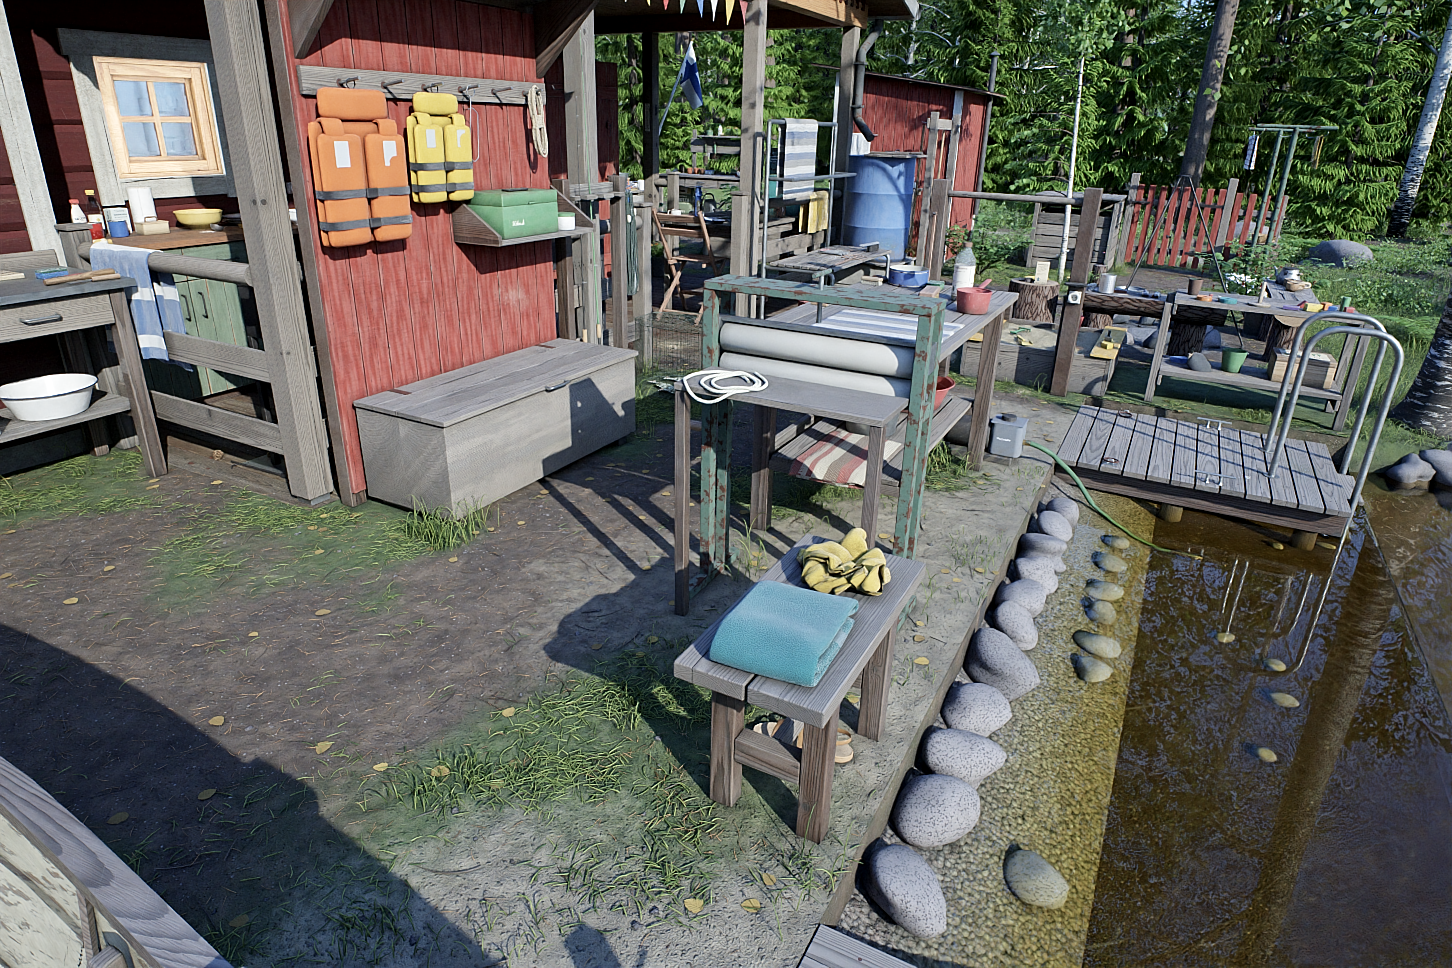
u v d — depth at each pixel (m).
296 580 2.897
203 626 2.624
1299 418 4.920
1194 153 15.209
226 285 4.534
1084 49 8.125
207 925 1.621
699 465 3.976
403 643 2.573
